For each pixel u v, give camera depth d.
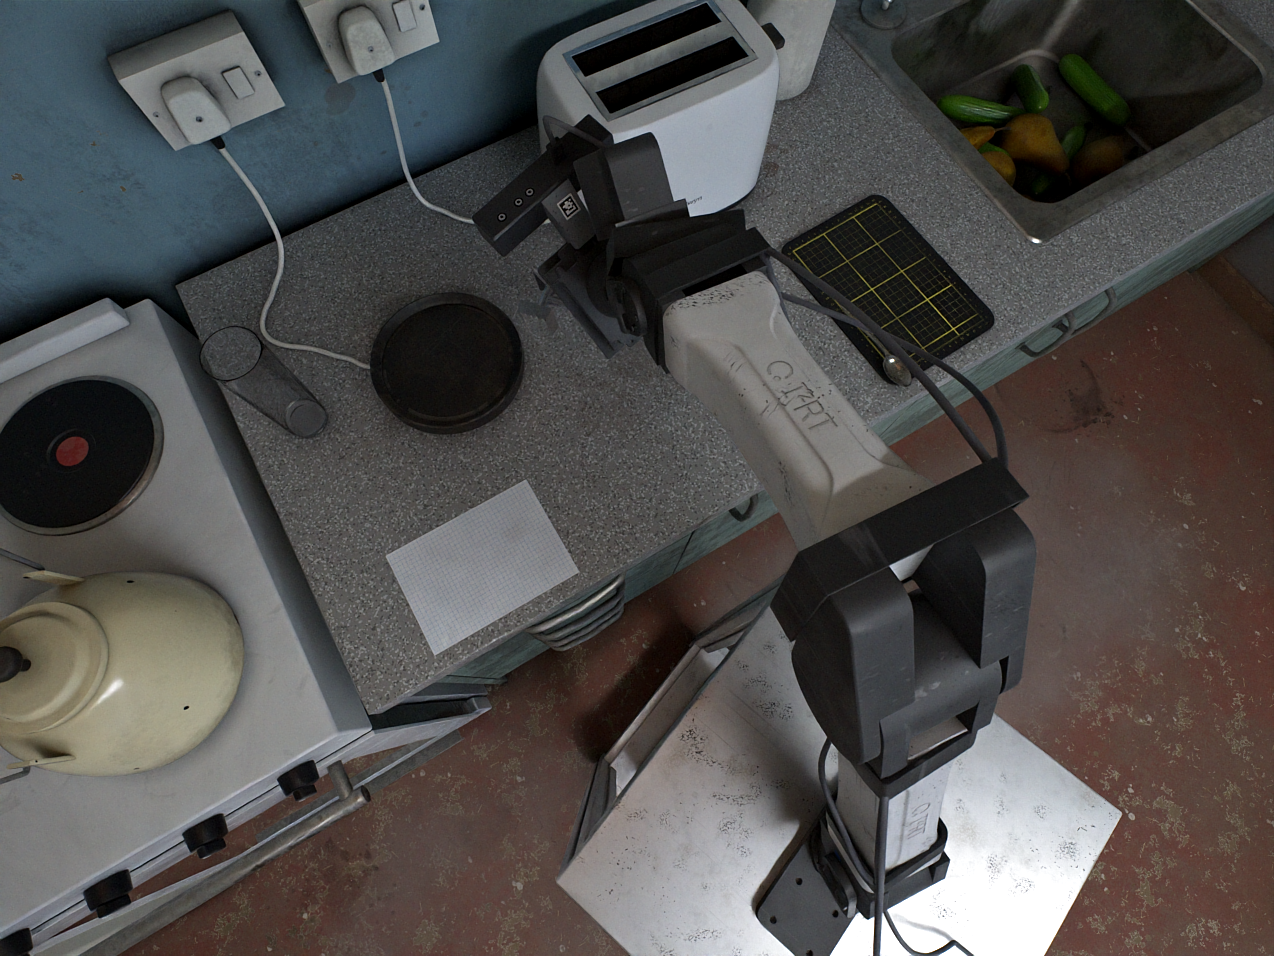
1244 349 1.824
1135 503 1.688
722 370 0.337
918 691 0.299
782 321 0.346
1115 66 1.096
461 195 0.863
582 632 1.080
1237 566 1.641
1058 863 0.602
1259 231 1.725
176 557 0.705
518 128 0.906
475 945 1.384
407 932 1.390
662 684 1.411
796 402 0.315
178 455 0.739
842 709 0.300
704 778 0.621
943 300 0.818
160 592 0.601
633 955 0.577
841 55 0.942
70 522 0.707
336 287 0.820
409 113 0.800
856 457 0.295
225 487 0.729
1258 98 0.921
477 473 0.749
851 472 0.292
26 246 0.698
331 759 0.742
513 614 0.702
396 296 0.817
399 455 0.754
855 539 0.267
